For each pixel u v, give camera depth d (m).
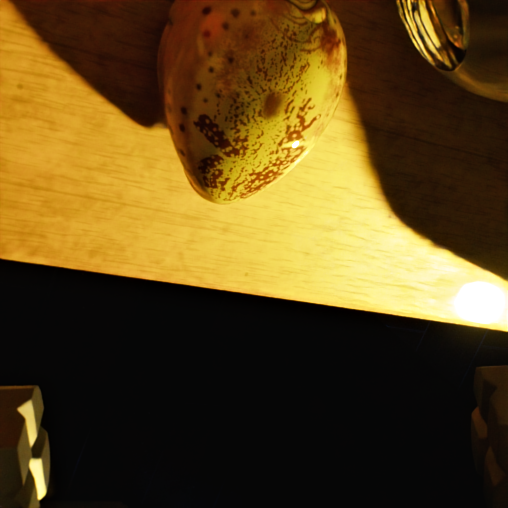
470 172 0.393
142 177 0.335
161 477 1.691
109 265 0.344
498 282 0.427
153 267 0.352
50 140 0.316
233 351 1.635
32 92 0.307
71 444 1.583
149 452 1.656
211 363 1.627
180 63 0.296
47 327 1.471
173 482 1.707
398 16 0.348
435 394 1.484
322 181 0.366
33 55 0.302
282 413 1.494
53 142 0.316
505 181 0.403
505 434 0.156
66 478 1.609
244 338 1.633
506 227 0.414
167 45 0.301
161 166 0.336
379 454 1.369
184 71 0.295
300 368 1.532
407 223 0.391
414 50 0.357
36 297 1.442
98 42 0.308
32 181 0.319
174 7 0.302
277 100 0.297
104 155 0.325
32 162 0.316
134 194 0.336
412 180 0.383
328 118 0.313
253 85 0.293
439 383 1.510
